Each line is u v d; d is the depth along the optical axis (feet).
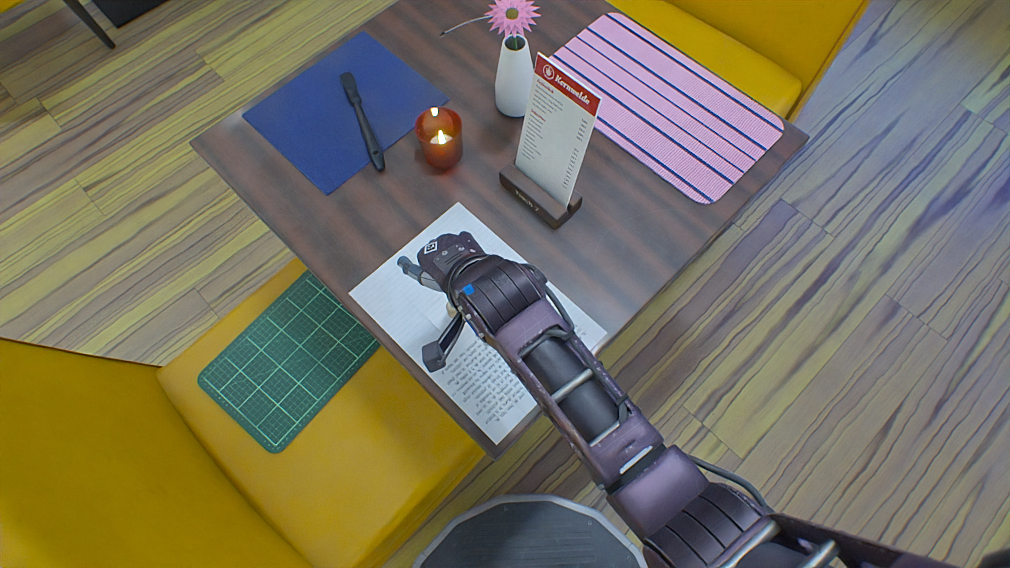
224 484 3.261
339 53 3.356
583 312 2.716
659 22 4.702
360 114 3.106
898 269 5.497
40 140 6.180
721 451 4.844
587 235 2.879
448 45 3.388
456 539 3.841
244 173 3.043
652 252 2.839
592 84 3.245
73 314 5.381
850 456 4.819
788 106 4.467
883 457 4.814
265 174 3.039
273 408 3.467
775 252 5.580
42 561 2.003
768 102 4.368
